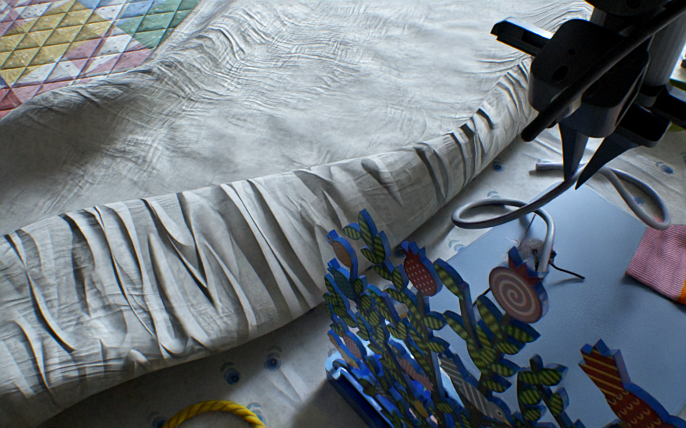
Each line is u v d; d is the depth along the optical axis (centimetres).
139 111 54.7
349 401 36.7
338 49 65.0
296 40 66.9
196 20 72.5
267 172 51.5
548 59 25.4
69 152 53.4
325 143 53.6
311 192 41.7
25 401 31.2
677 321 39.3
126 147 54.3
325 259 40.3
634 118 31.5
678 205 47.5
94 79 67.2
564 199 48.6
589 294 41.7
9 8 86.8
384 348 27.6
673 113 29.8
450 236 47.1
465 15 68.9
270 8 66.5
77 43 74.4
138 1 81.8
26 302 36.6
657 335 38.7
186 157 53.7
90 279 38.6
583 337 39.3
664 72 29.1
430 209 44.1
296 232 40.1
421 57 62.6
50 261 38.4
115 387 39.4
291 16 69.1
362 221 22.5
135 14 78.7
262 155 53.1
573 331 39.7
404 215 42.7
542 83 25.1
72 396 32.8
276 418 37.3
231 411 37.2
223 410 37.4
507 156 53.3
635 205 41.5
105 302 37.4
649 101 29.0
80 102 53.3
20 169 52.7
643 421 14.3
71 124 53.2
